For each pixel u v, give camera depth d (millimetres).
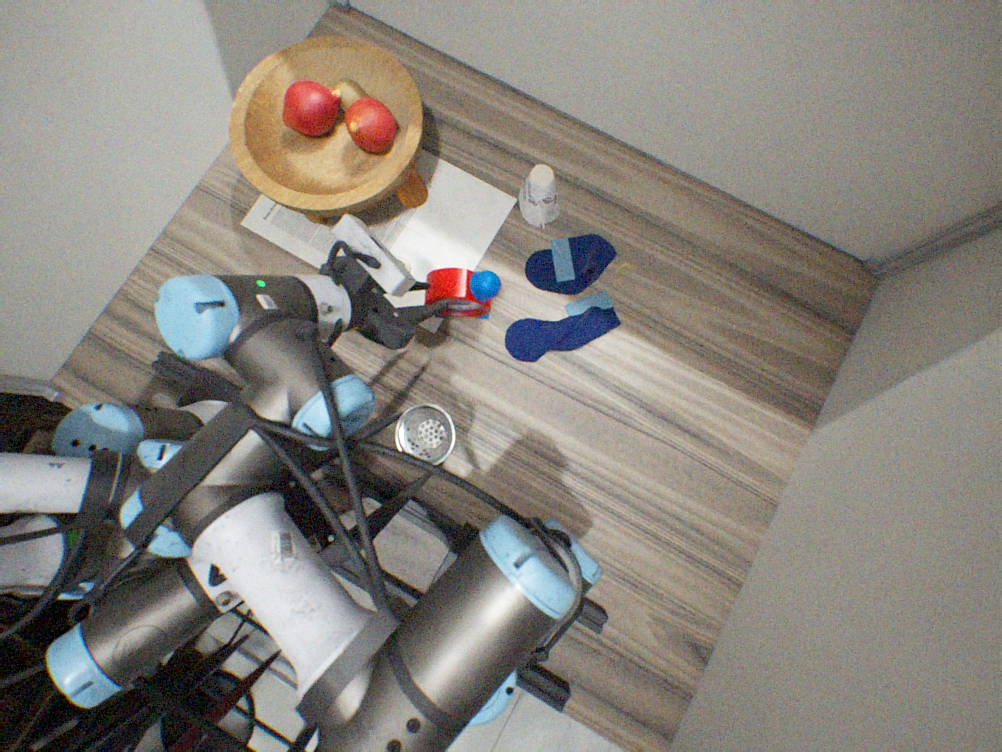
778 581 615
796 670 514
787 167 680
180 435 556
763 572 654
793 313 754
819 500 623
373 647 259
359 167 670
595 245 758
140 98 646
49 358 713
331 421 292
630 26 607
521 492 705
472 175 796
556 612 261
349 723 247
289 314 334
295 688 1431
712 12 539
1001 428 438
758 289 761
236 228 779
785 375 737
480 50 785
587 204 787
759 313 754
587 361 740
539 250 771
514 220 782
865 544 515
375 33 845
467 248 773
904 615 432
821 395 731
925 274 661
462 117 815
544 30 682
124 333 747
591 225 781
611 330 749
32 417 929
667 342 746
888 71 501
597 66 691
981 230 592
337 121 683
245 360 308
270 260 769
